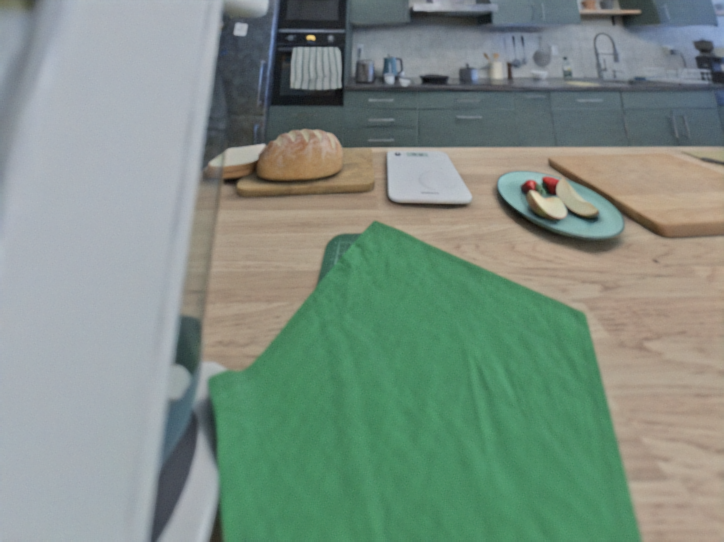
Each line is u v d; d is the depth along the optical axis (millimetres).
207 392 199
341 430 192
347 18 2079
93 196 79
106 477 88
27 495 65
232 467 167
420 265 337
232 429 180
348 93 1896
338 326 261
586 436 190
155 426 112
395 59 2310
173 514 147
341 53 1956
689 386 219
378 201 480
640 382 222
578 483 170
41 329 66
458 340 252
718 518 158
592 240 385
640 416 201
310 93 2103
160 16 106
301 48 1898
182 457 167
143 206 100
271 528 153
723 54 2361
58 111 68
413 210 454
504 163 639
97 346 82
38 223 65
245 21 1941
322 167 520
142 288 101
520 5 2324
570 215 434
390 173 552
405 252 356
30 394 64
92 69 77
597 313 279
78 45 73
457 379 222
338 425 194
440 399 209
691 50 2607
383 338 251
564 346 247
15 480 62
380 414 200
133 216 95
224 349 244
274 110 1860
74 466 76
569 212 441
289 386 216
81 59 74
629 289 307
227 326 265
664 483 170
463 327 264
